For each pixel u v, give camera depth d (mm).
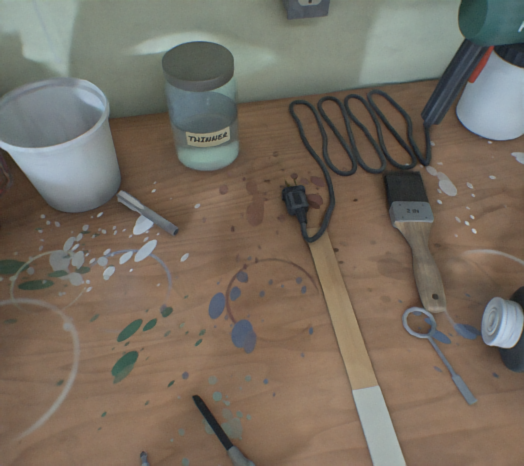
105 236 552
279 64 689
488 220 583
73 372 449
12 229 554
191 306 497
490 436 423
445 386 450
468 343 479
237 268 528
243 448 411
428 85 758
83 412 426
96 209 577
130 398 435
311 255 542
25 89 534
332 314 492
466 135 683
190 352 465
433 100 643
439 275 511
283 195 579
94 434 415
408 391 446
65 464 399
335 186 612
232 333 476
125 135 664
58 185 521
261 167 630
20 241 544
